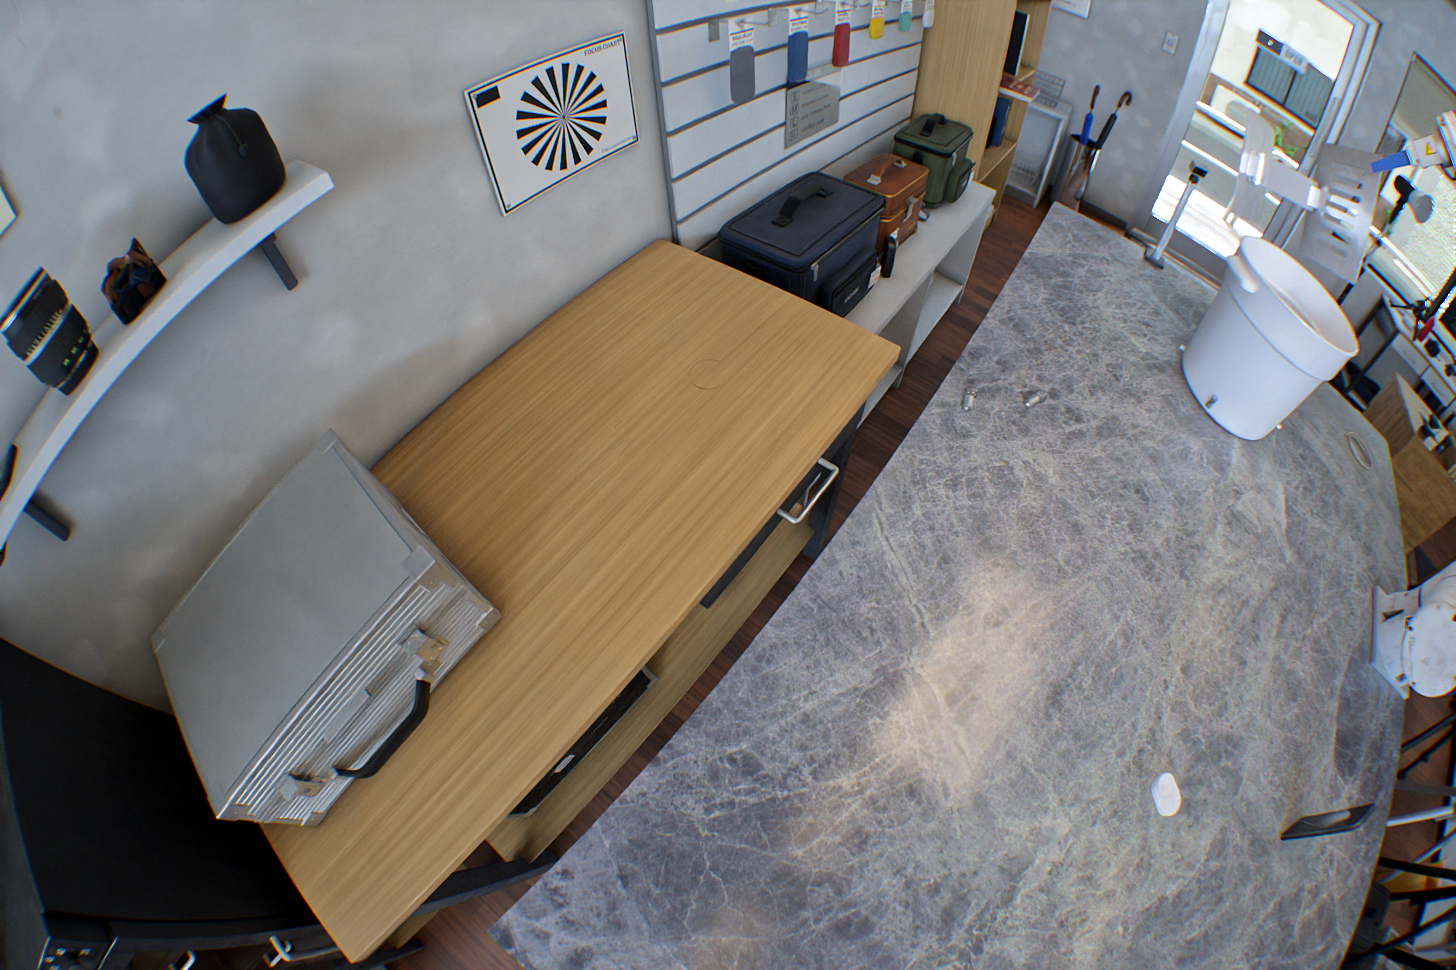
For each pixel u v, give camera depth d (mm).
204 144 260
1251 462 704
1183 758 465
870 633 610
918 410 1767
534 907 439
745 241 1003
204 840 357
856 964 395
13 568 234
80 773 225
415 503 707
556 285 891
